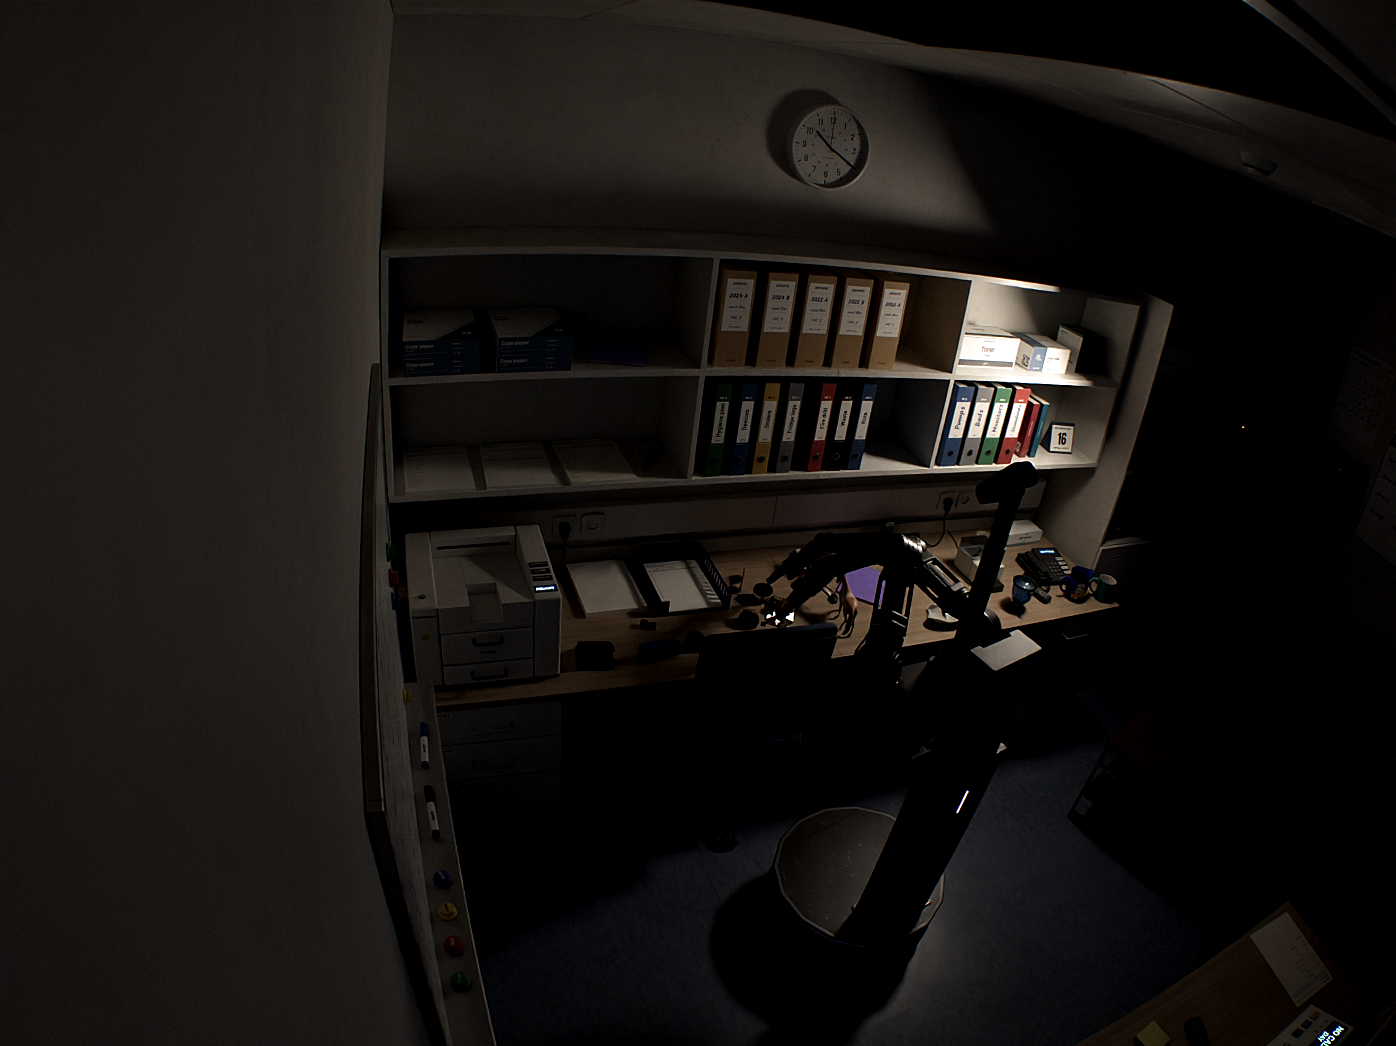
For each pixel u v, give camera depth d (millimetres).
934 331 2806
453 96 2090
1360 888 1829
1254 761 2732
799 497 3135
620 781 3095
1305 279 3127
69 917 94
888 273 2623
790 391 2590
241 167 269
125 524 155
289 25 332
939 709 2079
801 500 3145
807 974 2399
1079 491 3387
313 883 340
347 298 888
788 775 3207
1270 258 3040
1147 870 2748
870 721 2050
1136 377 2991
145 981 118
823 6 1210
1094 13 699
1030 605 3068
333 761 498
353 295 995
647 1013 2231
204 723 206
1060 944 2492
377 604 1056
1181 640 4201
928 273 2507
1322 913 2456
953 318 2691
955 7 934
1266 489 3559
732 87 2316
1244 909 2548
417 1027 736
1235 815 3031
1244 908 2553
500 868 2660
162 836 152
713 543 3154
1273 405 3462
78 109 109
